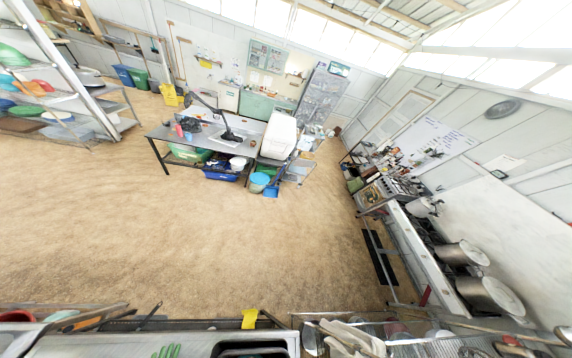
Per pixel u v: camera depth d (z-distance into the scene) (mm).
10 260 1318
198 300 1446
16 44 1527
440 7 2699
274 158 2296
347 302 1761
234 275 1663
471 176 1926
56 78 1782
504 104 1818
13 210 1567
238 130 2302
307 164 2356
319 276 1885
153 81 3960
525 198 1471
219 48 3546
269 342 790
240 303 1510
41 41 1497
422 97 2894
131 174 2217
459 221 1864
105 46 3635
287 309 1572
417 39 3429
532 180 1495
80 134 2312
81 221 1652
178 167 2538
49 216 1610
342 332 884
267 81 4096
